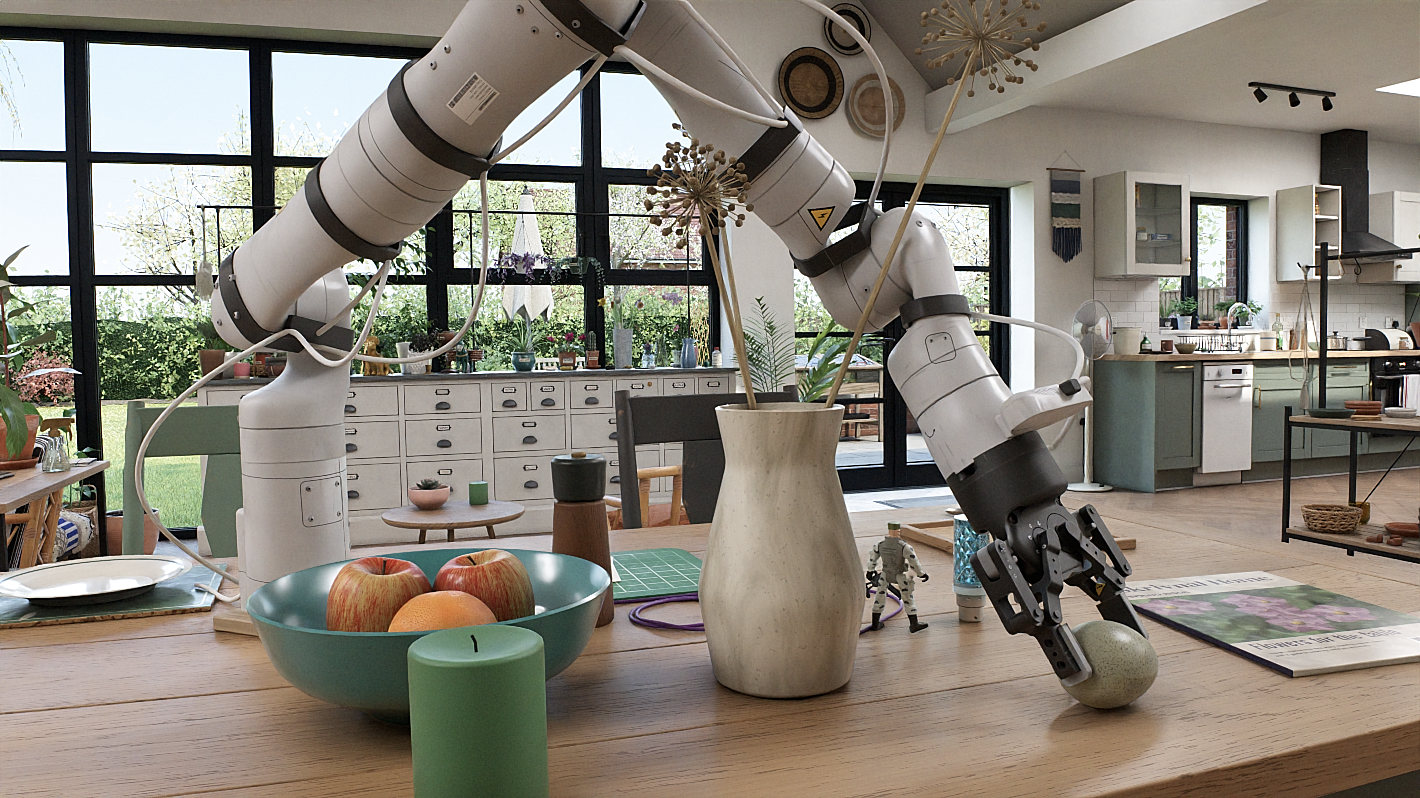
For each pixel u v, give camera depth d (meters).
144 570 1.063
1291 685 0.694
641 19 0.699
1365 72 5.755
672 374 5.641
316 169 0.771
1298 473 6.930
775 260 6.100
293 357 0.924
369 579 0.677
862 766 0.583
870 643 0.827
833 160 0.731
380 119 0.716
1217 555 1.129
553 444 5.441
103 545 3.177
